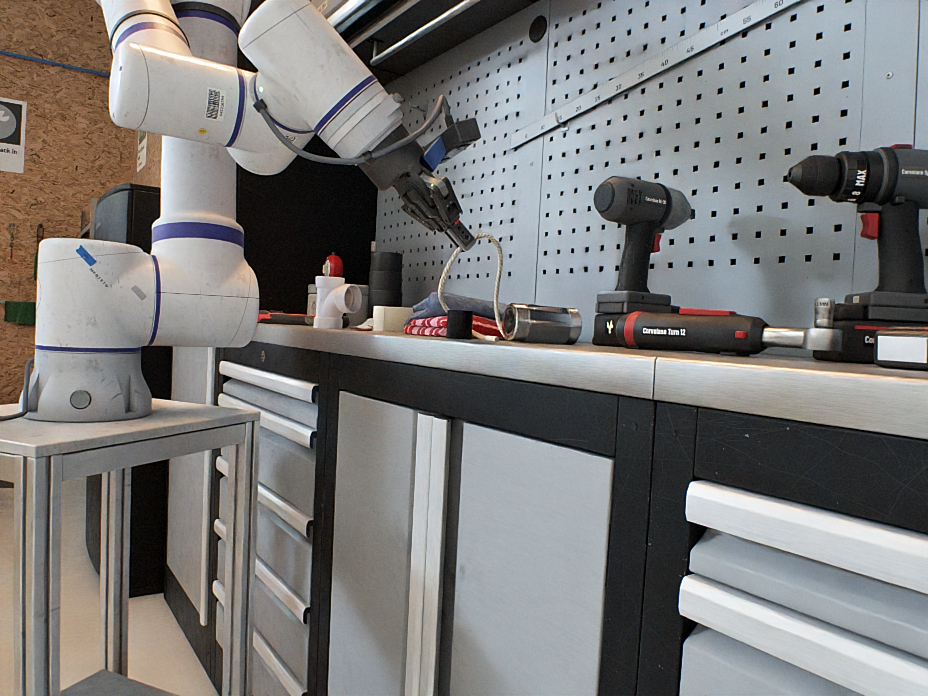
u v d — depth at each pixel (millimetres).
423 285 1692
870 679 409
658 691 556
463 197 1606
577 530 640
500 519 737
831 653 430
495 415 749
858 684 415
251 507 1220
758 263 977
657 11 1102
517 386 718
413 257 1736
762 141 944
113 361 1038
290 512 1227
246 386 1531
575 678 636
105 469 915
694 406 538
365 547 1000
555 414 669
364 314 1715
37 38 5321
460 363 800
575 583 640
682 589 528
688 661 533
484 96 1497
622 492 595
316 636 1145
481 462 768
